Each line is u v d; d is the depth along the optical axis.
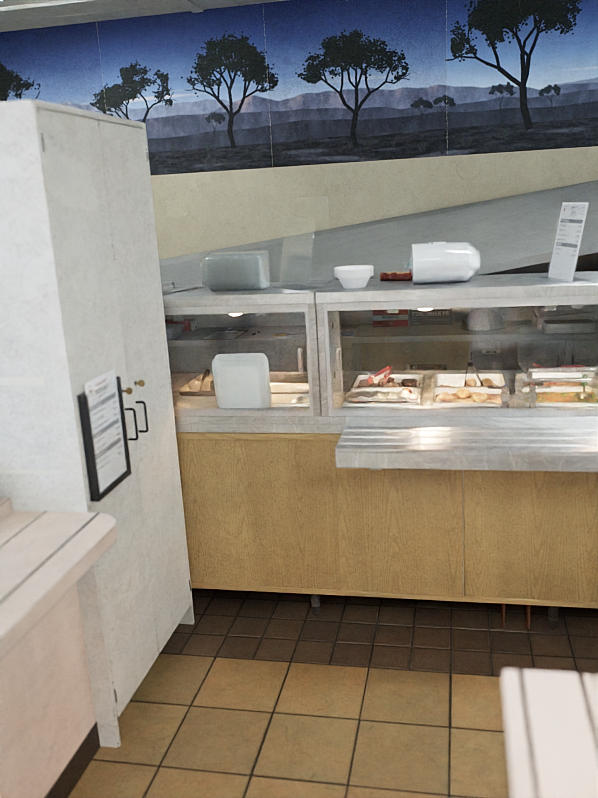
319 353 2.973
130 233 2.709
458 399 3.190
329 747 2.549
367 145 5.046
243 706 2.781
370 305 2.888
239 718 2.717
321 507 3.137
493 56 4.765
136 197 2.761
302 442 3.081
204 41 5.080
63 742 2.377
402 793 2.337
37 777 2.229
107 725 2.587
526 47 4.716
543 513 2.961
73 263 2.305
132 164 2.728
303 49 4.972
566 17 4.633
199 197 5.355
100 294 2.480
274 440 3.103
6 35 5.329
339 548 3.164
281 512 3.179
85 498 2.377
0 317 2.275
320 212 5.218
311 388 3.018
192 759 2.530
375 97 4.961
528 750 1.258
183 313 3.042
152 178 5.385
